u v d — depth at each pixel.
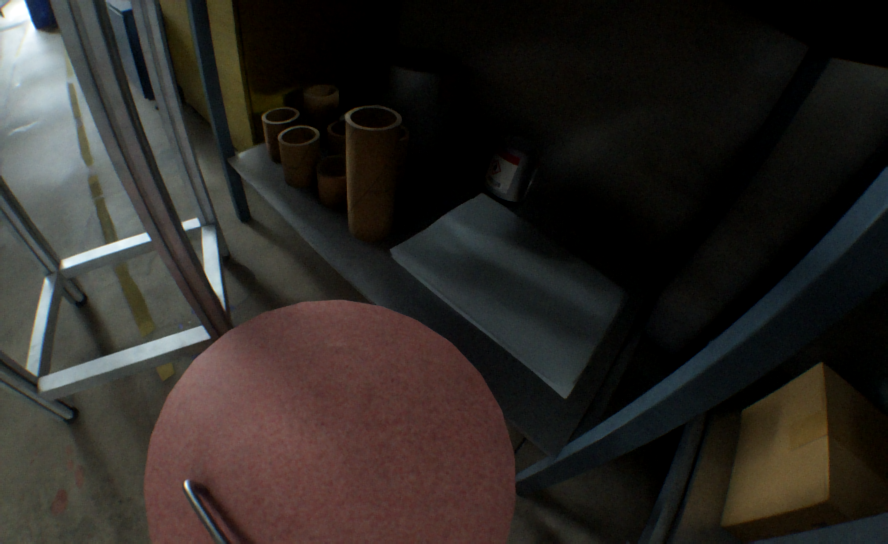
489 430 0.290
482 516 0.240
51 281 0.573
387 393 0.287
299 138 0.764
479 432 0.285
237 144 1.088
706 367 0.235
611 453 0.365
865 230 0.122
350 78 1.065
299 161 0.721
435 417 0.281
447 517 0.231
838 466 0.287
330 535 0.207
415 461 0.254
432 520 0.227
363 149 0.542
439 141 0.881
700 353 0.263
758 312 0.203
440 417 0.282
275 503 0.214
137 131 0.306
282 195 0.748
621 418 0.346
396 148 0.572
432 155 0.900
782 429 0.411
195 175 0.666
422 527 0.223
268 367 0.283
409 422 0.274
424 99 0.770
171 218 0.395
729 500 0.426
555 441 0.488
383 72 0.765
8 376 0.366
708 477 0.463
